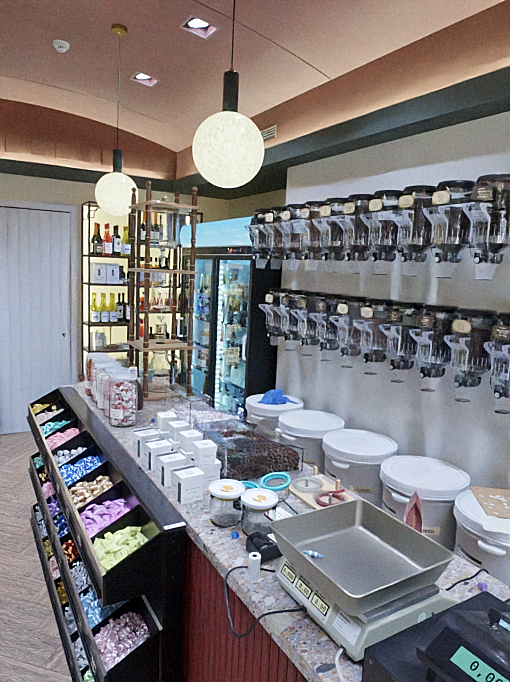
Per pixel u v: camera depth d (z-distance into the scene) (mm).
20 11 2980
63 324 4965
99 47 3438
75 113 4992
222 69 3494
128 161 5351
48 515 2419
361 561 1189
